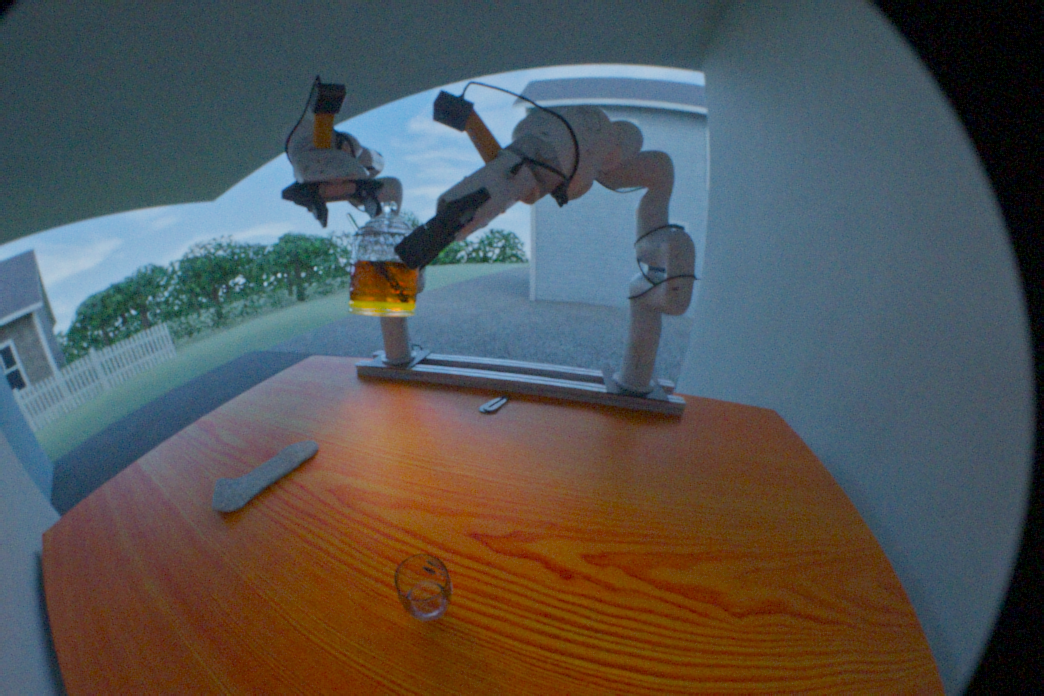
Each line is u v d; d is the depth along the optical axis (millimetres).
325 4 661
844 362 430
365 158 524
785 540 283
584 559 363
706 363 1565
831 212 366
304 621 304
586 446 588
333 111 275
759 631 193
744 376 1089
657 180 417
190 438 718
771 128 499
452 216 231
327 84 233
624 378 719
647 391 683
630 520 408
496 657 264
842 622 128
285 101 1599
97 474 1804
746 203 896
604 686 212
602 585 323
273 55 977
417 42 1150
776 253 745
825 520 273
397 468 575
